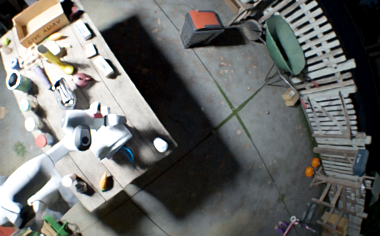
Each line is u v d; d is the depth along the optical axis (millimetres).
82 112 566
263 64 2253
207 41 1812
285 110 2344
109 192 818
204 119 1889
